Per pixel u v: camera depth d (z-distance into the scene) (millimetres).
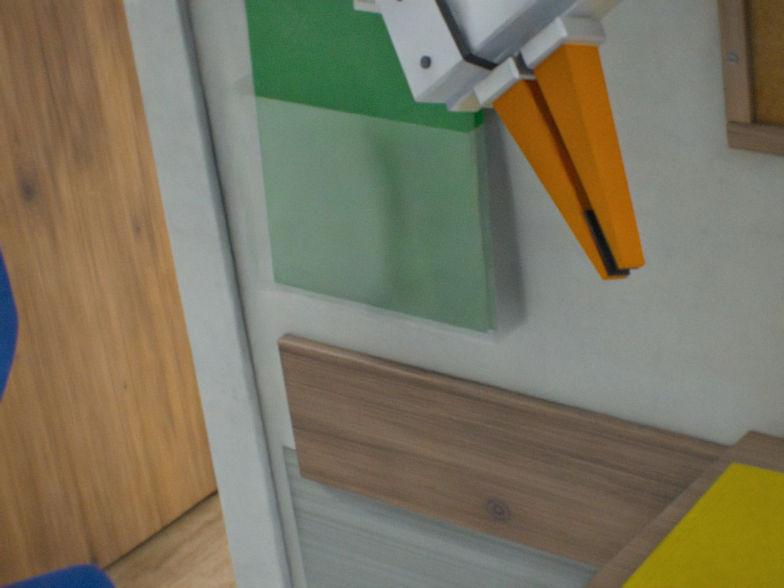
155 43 1999
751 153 1666
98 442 3418
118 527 3487
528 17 991
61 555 3404
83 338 3352
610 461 1870
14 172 3186
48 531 3373
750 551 1615
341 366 2028
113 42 3284
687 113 1686
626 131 1730
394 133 1853
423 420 1991
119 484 3471
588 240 984
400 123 1846
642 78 1698
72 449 3378
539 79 999
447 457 1992
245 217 2046
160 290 3458
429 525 2070
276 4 1886
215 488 3644
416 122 1834
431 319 1900
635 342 1817
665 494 1847
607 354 1842
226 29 1956
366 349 2022
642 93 1704
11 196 3190
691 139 1694
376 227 1903
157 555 3511
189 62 1985
